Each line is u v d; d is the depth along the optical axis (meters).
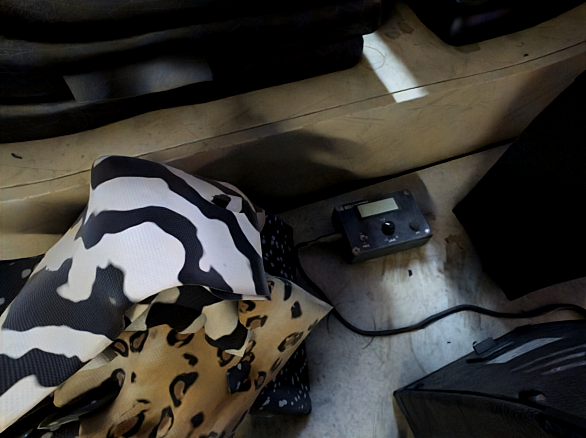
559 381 0.192
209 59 0.340
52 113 0.327
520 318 0.427
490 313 0.425
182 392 0.235
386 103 0.391
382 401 0.375
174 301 0.236
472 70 0.430
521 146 0.343
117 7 0.260
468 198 0.452
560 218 0.324
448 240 0.485
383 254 0.456
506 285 0.422
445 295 0.442
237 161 0.379
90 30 0.265
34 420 0.260
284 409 0.308
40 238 0.370
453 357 0.401
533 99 0.505
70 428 0.265
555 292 0.447
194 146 0.350
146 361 0.231
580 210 0.305
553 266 0.347
